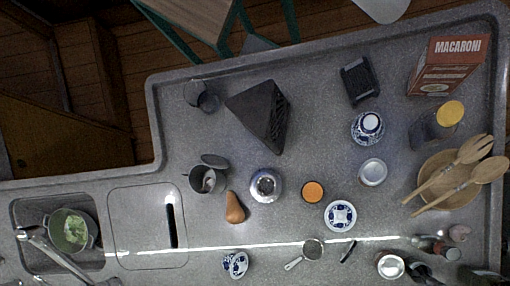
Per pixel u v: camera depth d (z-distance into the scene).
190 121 0.956
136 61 1.902
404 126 0.830
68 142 1.478
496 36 0.739
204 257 1.030
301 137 0.893
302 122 0.885
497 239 0.804
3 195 1.159
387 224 0.885
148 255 1.076
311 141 0.889
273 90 0.698
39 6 1.646
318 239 0.936
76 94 1.832
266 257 0.983
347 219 0.833
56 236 1.300
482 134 0.734
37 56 1.829
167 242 1.050
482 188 0.817
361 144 0.835
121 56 1.917
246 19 1.476
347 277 0.938
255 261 0.993
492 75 0.759
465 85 0.784
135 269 1.098
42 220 1.279
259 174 0.903
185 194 1.004
